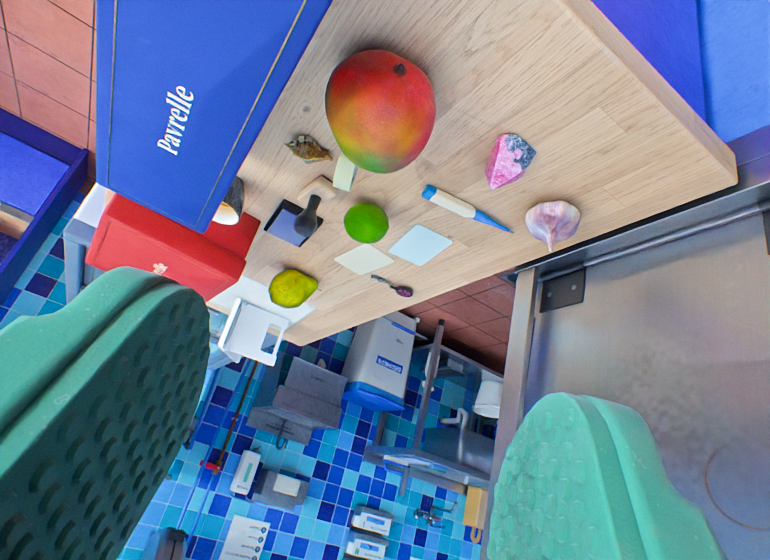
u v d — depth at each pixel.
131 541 2.332
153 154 0.428
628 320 0.532
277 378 2.652
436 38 0.396
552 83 0.406
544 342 0.623
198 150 0.405
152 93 0.355
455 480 3.339
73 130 2.259
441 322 3.117
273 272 0.911
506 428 0.572
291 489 2.705
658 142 0.431
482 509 3.314
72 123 2.210
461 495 3.468
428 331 3.382
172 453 0.079
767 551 0.345
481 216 0.580
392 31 0.400
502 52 0.392
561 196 0.526
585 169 0.482
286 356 3.023
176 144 0.405
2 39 1.832
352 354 3.082
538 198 0.539
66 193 2.394
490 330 3.097
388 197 0.609
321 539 2.835
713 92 0.540
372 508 3.065
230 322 1.052
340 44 0.424
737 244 0.469
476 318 2.988
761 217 0.463
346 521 2.948
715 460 0.397
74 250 1.209
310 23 0.269
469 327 3.139
